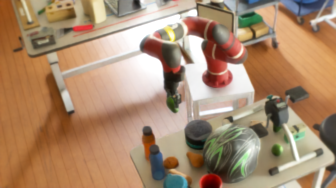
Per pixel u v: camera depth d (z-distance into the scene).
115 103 3.703
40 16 3.388
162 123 3.494
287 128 2.184
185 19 2.201
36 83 3.971
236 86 2.829
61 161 3.283
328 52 3.996
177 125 3.467
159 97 3.719
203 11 2.577
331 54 3.972
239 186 2.132
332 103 3.521
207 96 2.780
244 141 2.017
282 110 2.142
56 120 3.605
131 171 3.168
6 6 5.017
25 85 3.962
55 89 3.892
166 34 2.036
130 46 4.281
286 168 2.190
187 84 3.101
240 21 4.036
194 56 4.001
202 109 3.577
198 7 2.580
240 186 2.131
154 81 3.875
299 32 4.251
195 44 4.229
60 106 3.725
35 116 3.658
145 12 3.322
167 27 2.060
